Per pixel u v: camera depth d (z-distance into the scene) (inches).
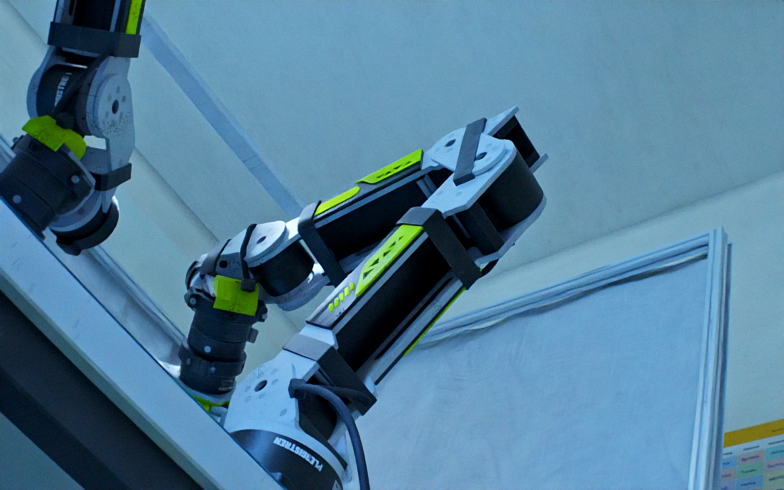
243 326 36.39
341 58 90.05
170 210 105.58
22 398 17.20
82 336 18.04
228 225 108.04
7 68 93.82
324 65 91.06
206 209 107.44
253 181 102.83
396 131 93.57
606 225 93.56
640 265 55.54
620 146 87.56
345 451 27.33
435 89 89.34
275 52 91.65
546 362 55.51
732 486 60.49
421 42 86.61
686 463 42.80
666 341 50.80
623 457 46.04
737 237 80.69
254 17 89.79
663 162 87.30
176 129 101.26
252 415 26.55
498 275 101.05
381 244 30.66
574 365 53.32
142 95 99.61
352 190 35.39
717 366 45.30
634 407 48.27
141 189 103.20
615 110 85.38
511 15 82.44
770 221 79.46
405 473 55.14
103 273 69.58
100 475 18.13
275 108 95.88
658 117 84.56
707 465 40.40
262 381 27.86
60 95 29.99
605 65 82.88
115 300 69.33
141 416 18.66
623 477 45.02
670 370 48.83
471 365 60.50
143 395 18.74
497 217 31.51
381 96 91.50
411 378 63.06
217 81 95.76
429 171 33.82
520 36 83.47
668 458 43.95
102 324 18.51
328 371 27.51
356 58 89.59
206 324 36.01
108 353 18.40
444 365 61.64
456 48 86.00
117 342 18.66
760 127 82.19
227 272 38.16
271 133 98.03
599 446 47.45
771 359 67.24
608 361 51.95
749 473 60.41
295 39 90.11
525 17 82.18
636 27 79.81
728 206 84.95
